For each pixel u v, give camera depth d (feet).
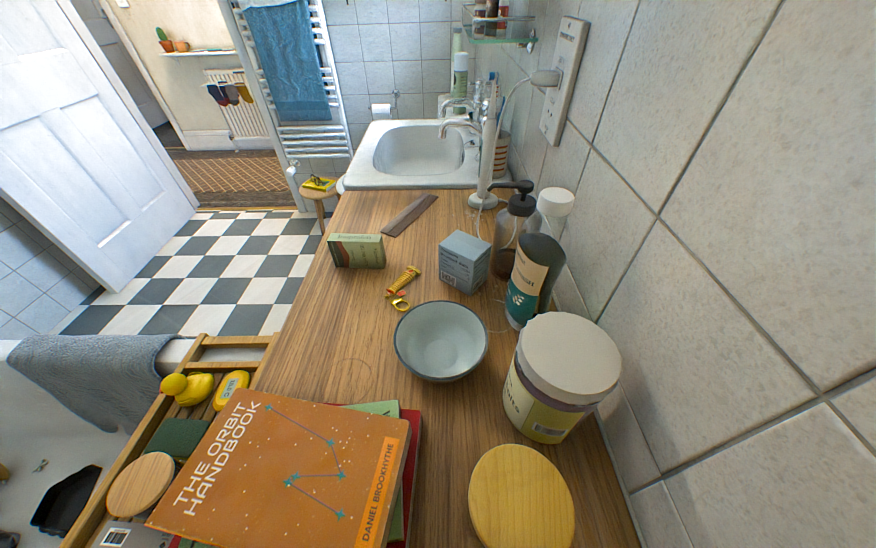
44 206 4.478
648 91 0.850
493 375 1.265
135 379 2.440
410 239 1.945
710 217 0.657
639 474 0.903
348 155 5.990
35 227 4.782
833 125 0.450
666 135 0.784
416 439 1.007
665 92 0.786
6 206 4.465
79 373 2.497
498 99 1.931
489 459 0.771
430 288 1.631
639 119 0.890
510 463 0.763
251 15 4.480
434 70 5.256
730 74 0.610
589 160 1.191
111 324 5.017
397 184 2.402
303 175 6.655
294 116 5.425
